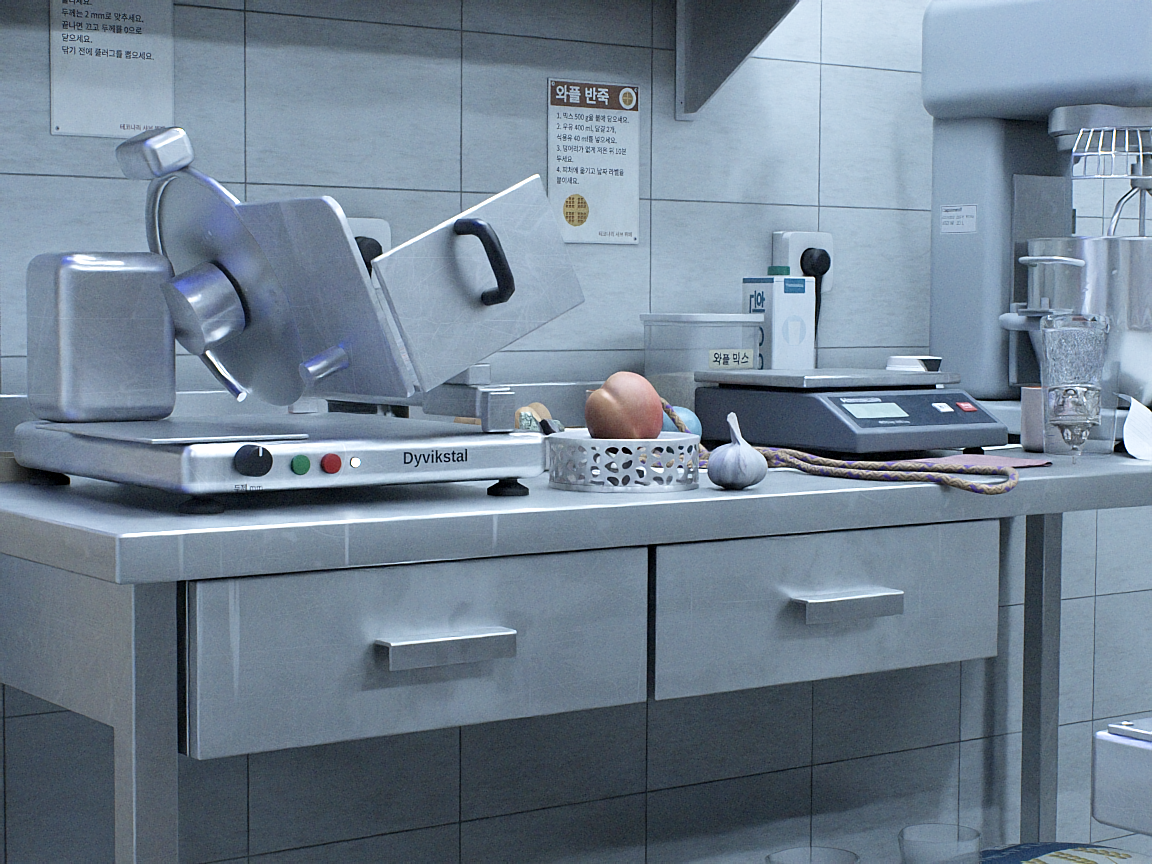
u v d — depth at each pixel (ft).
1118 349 9.053
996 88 9.447
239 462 6.046
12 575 6.789
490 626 6.263
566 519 6.352
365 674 6.027
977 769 10.833
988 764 10.877
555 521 6.330
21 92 7.757
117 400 6.860
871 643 7.155
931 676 10.607
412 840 8.899
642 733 9.573
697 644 6.720
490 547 6.201
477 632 6.169
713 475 6.929
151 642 5.743
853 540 7.082
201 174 6.743
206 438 6.058
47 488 6.869
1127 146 8.967
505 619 6.293
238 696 5.800
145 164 6.739
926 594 7.292
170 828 5.805
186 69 8.126
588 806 9.420
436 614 6.153
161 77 8.060
